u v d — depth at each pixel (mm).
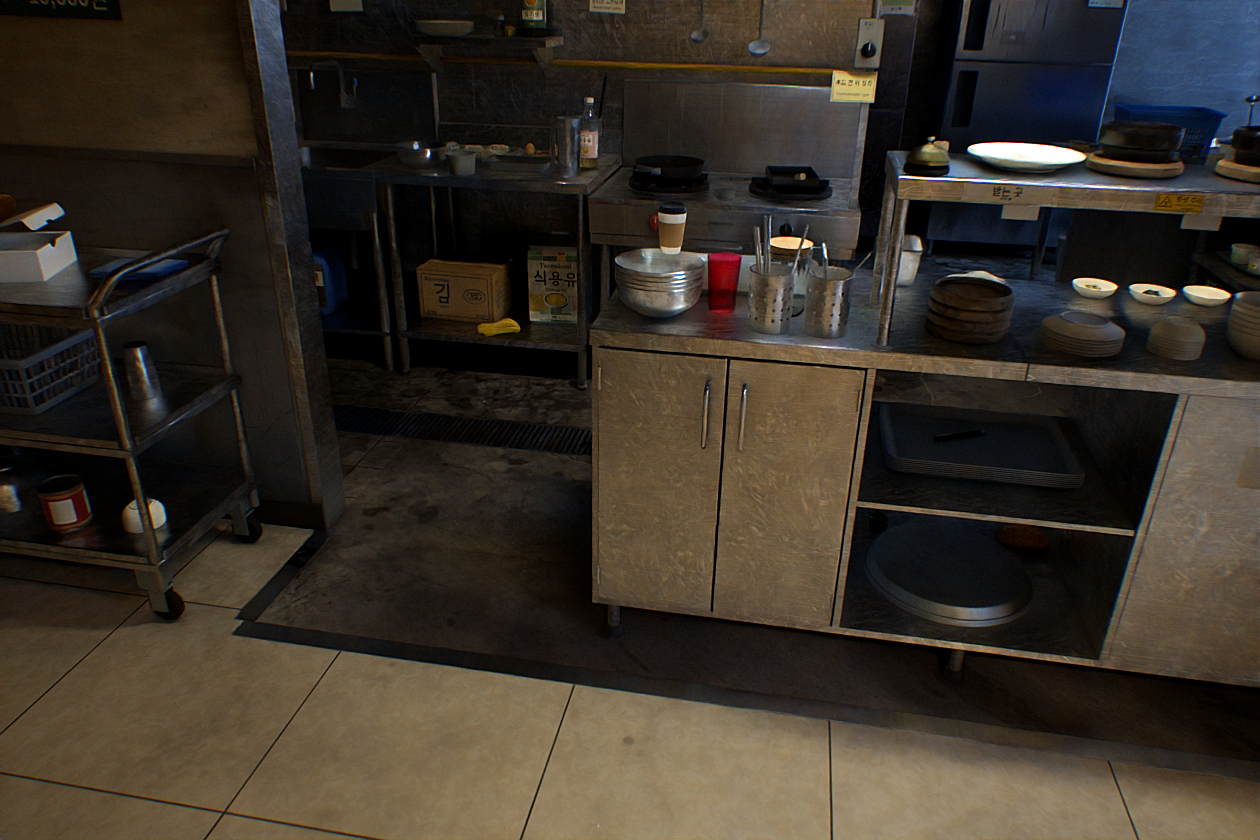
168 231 2426
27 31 2265
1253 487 1831
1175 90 5815
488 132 4040
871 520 2546
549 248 3716
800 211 3274
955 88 5247
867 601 2249
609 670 2209
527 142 4027
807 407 1924
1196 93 5801
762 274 1868
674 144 3890
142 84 2268
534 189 3405
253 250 2403
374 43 3991
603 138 3959
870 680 2194
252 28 2156
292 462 2673
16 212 2487
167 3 2171
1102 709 2118
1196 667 2026
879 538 2433
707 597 2176
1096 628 2094
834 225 3272
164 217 2410
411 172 3507
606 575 2203
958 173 1735
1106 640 2039
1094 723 2077
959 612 2167
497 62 3887
